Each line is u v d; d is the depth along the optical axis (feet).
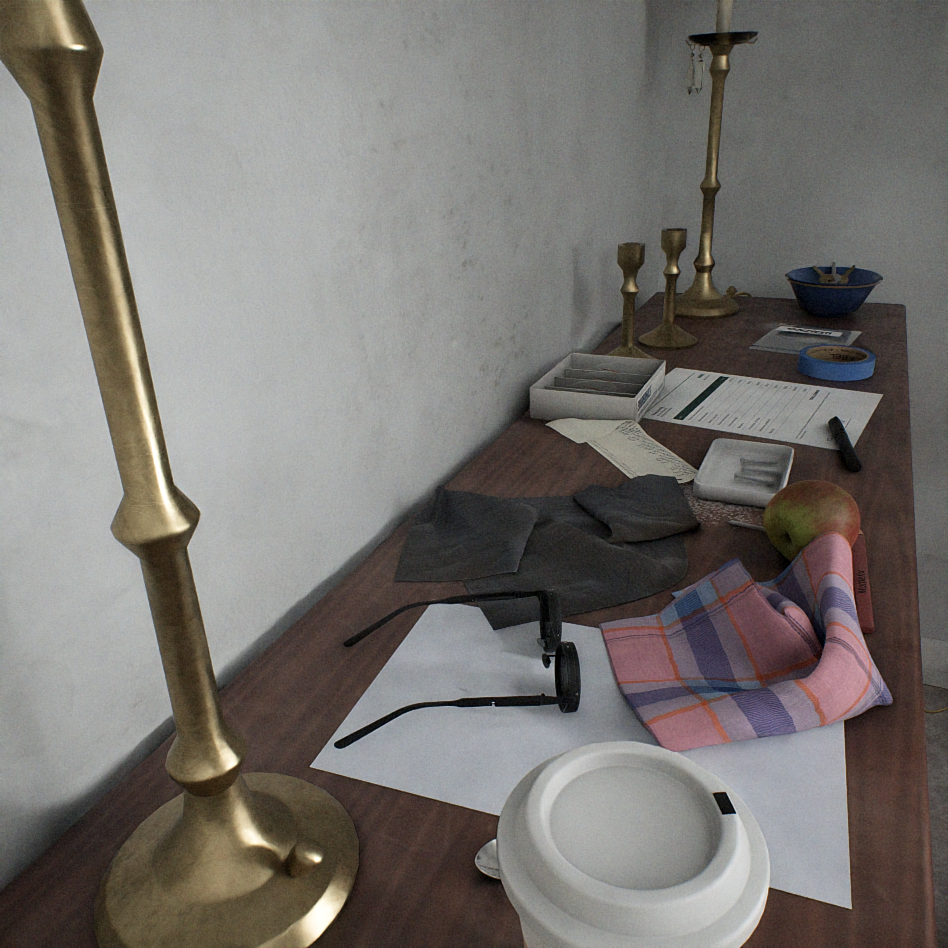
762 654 1.908
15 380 1.442
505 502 2.588
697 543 2.504
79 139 0.963
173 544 1.166
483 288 3.167
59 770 1.648
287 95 1.986
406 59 2.446
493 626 2.141
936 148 4.930
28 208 1.421
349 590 2.333
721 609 2.001
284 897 1.366
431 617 2.195
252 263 1.953
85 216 0.992
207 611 1.979
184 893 1.353
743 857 0.937
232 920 1.329
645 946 0.865
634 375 3.671
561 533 2.480
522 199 3.396
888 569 2.336
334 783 1.680
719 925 0.883
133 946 1.317
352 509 2.517
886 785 1.628
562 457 3.125
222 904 1.343
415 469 2.860
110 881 1.425
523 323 3.600
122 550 1.713
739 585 1.936
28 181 1.415
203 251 1.804
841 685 1.701
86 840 1.576
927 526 5.794
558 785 1.038
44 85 0.928
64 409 1.540
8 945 1.388
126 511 1.148
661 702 1.774
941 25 4.702
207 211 1.799
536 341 3.780
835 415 3.406
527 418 3.511
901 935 1.347
